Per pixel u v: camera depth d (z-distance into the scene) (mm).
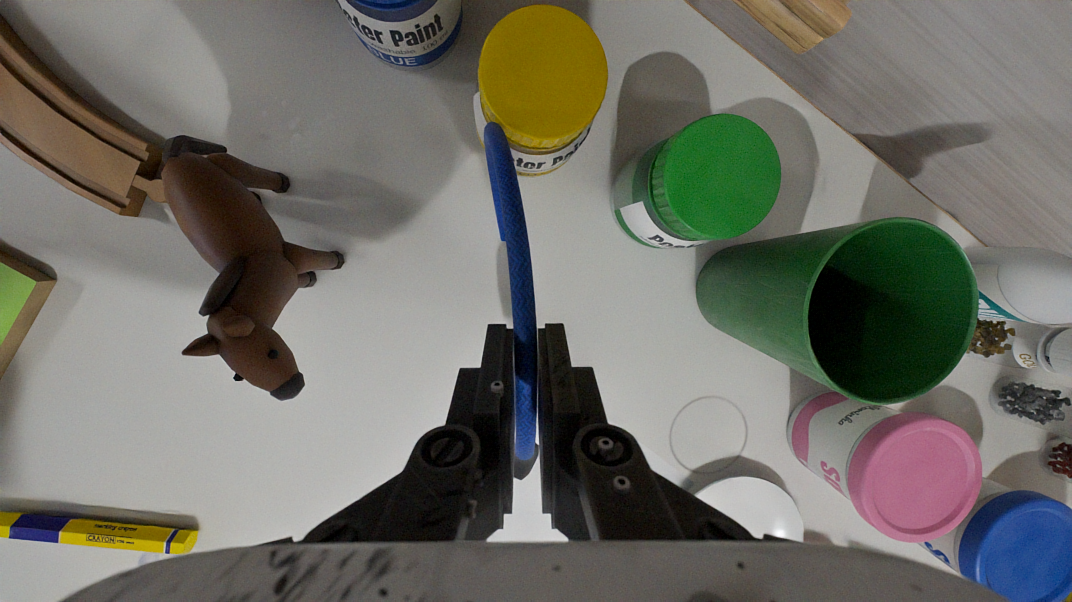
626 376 255
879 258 187
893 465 207
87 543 226
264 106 225
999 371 276
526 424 117
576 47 164
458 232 239
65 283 225
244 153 226
